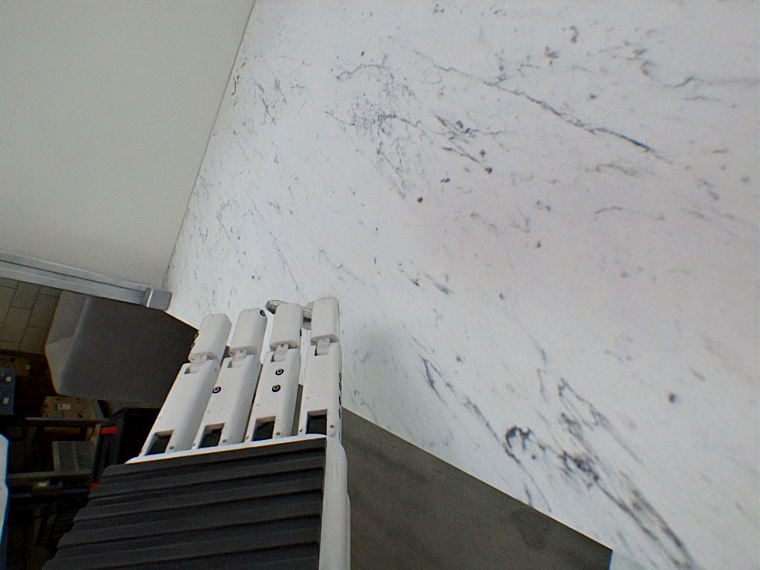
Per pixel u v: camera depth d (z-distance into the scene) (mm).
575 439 148
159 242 570
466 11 258
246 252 400
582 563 736
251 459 120
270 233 373
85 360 1192
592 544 733
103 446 1784
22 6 448
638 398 138
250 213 419
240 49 618
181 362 1383
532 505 153
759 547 109
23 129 459
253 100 509
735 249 129
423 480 1020
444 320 205
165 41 552
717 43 149
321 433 139
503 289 186
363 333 246
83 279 493
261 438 140
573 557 748
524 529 821
